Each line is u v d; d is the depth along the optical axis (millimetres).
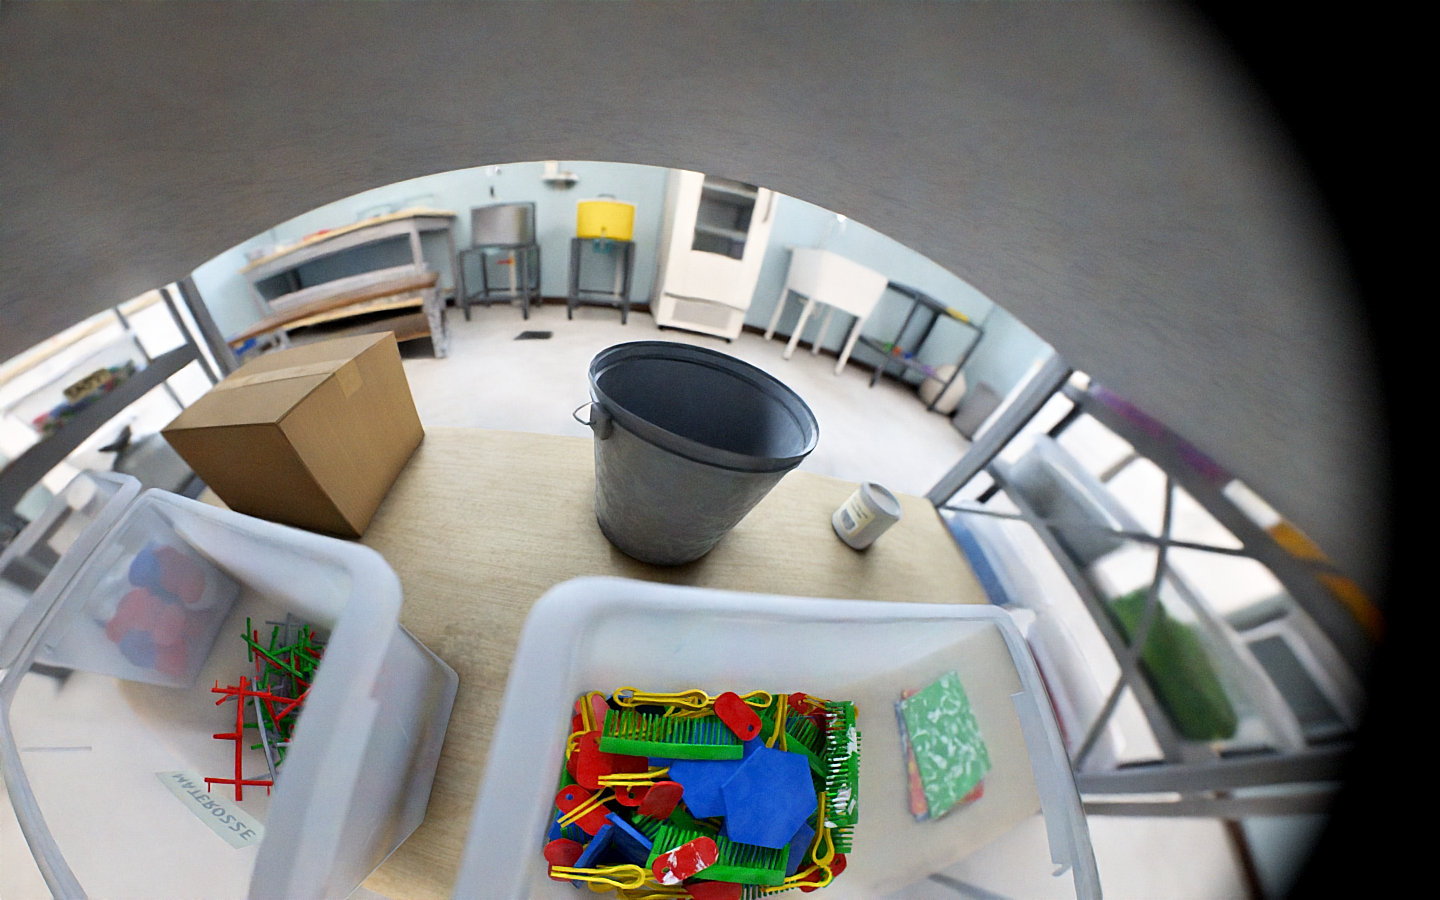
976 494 910
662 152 176
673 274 1512
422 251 1958
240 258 1455
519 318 1987
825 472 938
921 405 1697
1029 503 292
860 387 1656
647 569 445
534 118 122
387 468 527
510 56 52
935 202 74
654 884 124
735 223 1457
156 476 473
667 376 442
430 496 534
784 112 65
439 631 375
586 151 197
